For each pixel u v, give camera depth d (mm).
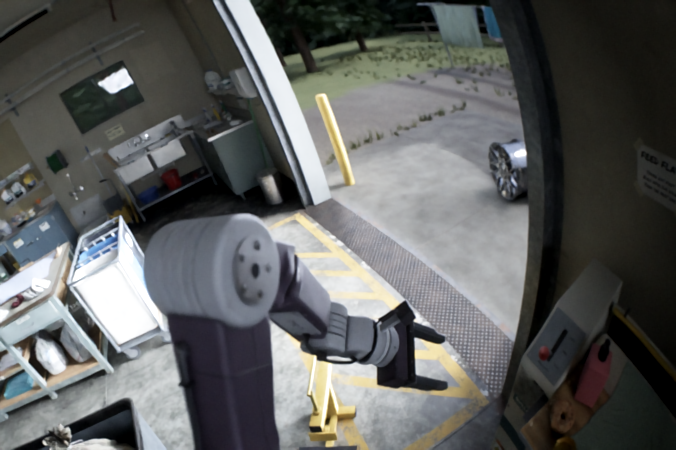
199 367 317
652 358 261
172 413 2391
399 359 495
